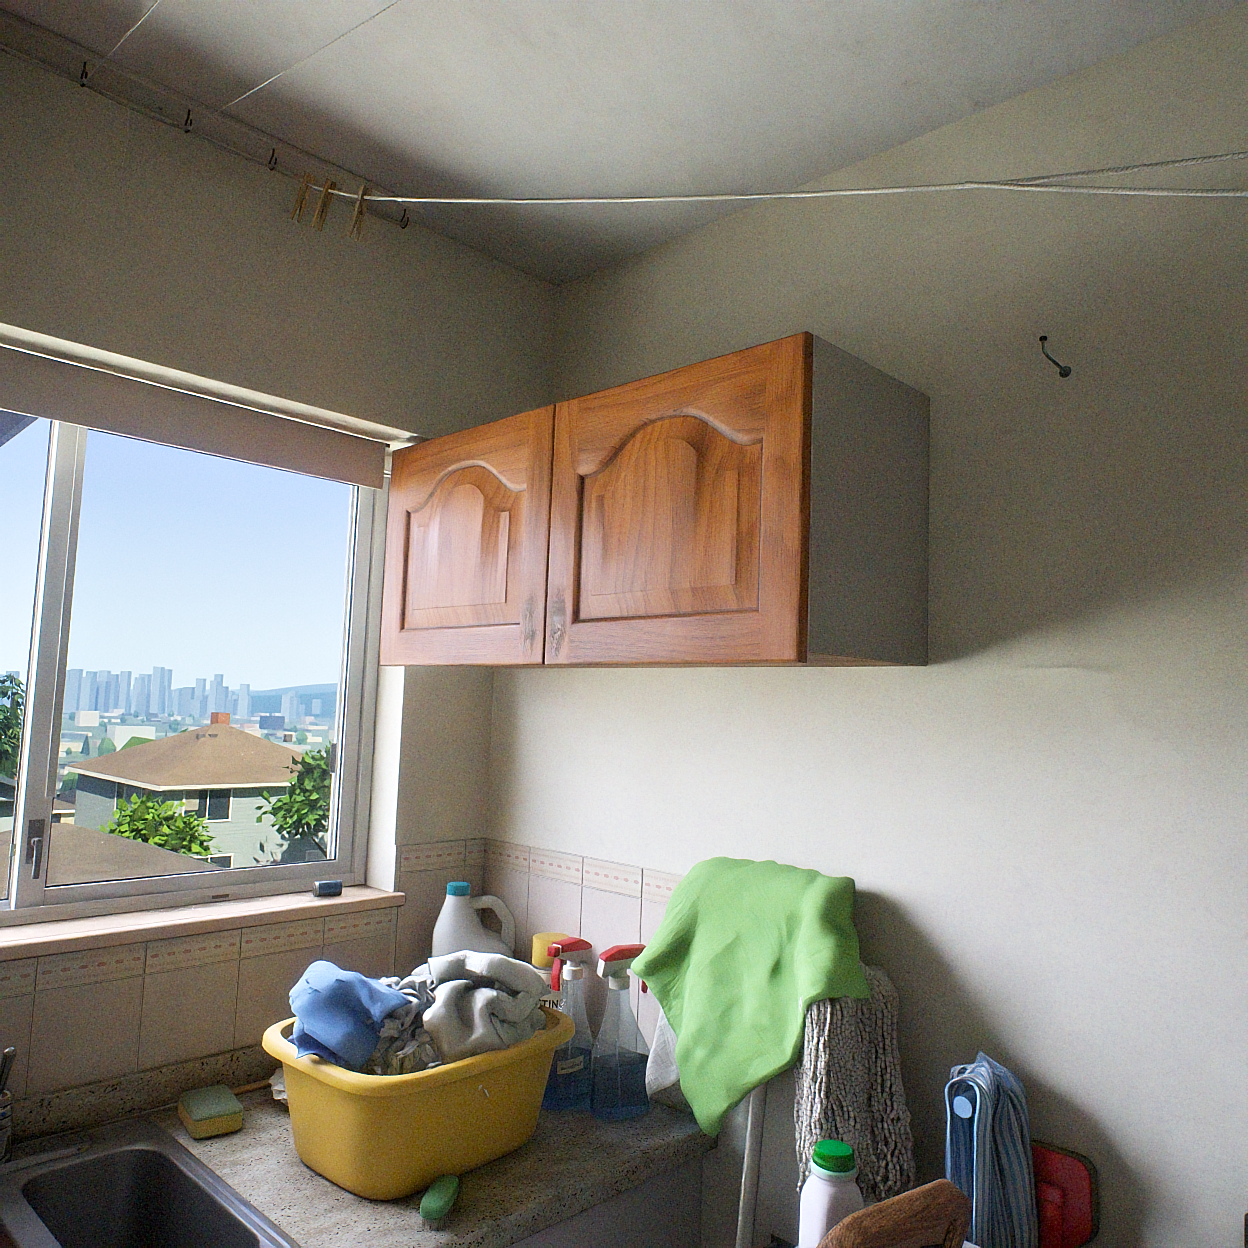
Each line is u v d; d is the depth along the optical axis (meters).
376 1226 1.198
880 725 1.409
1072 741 1.221
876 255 1.485
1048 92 1.319
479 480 1.611
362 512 1.951
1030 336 1.306
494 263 1.896
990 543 1.318
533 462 1.510
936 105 1.377
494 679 2.043
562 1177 1.340
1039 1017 1.219
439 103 1.413
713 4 1.196
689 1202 1.528
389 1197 1.255
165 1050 1.536
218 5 1.228
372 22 1.249
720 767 1.605
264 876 1.777
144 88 1.380
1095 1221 1.134
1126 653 1.186
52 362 1.409
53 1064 1.423
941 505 1.373
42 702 1.528
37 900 1.513
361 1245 1.155
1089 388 1.246
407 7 1.220
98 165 1.381
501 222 1.756
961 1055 1.283
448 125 1.466
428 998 1.388
